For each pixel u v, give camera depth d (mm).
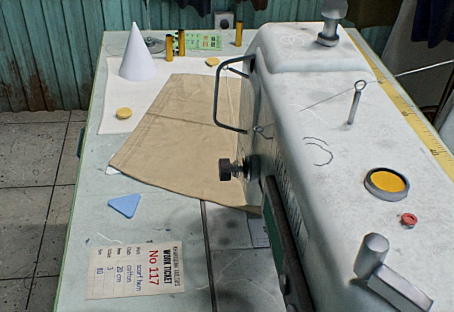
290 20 1877
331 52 383
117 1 1755
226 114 737
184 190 602
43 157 1794
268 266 516
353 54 382
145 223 559
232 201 588
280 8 1848
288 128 322
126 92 779
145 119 718
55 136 1897
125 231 548
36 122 1965
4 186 1665
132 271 504
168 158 649
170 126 707
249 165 401
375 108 338
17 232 1506
